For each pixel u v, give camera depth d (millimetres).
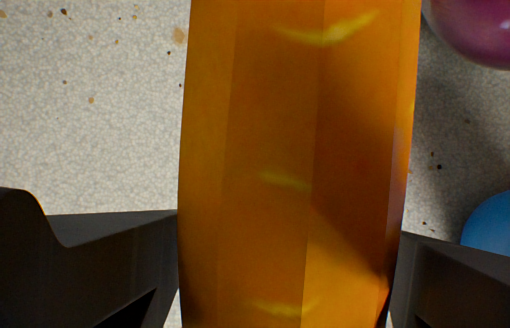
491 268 100
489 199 380
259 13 103
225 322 115
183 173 119
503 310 88
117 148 355
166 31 365
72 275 86
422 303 117
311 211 106
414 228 382
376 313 117
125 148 356
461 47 355
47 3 355
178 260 124
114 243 99
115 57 359
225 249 112
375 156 109
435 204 385
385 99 107
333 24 100
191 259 119
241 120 107
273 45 103
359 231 111
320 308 112
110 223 108
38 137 349
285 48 102
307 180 105
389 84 107
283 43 102
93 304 94
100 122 355
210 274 115
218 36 108
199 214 115
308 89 102
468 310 99
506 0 329
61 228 98
